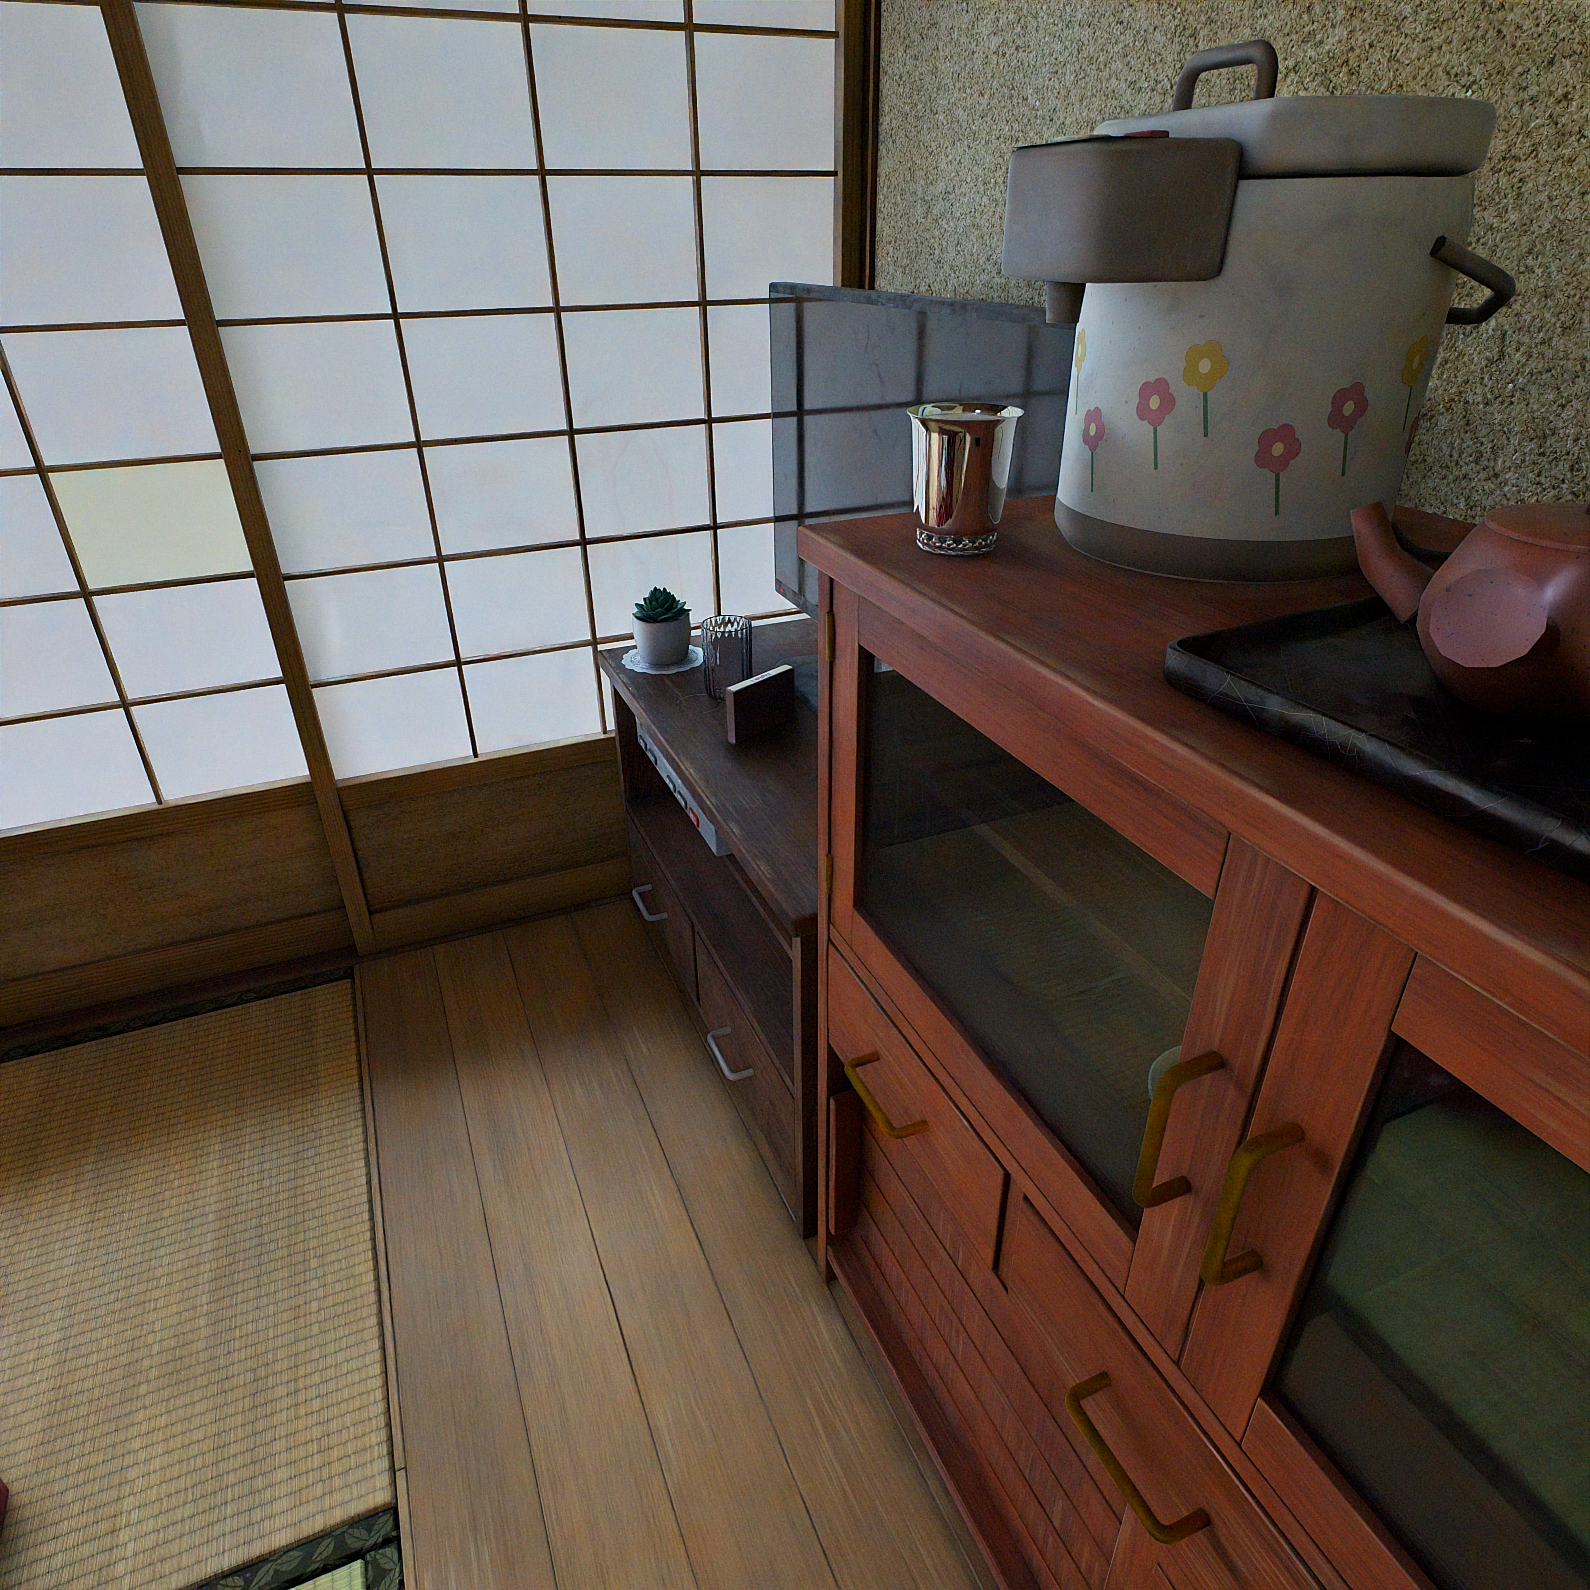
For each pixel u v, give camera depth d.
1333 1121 0.401
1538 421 0.691
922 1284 0.917
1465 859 0.343
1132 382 0.584
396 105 1.193
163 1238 1.179
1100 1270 0.585
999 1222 0.692
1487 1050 0.334
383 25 1.157
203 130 1.136
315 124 1.172
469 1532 0.909
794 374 1.359
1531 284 0.678
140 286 1.204
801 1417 0.993
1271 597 0.583
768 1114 1.193
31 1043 1.466
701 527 1.552
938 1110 0.744
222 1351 1.059
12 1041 1.470
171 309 1.225
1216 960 0.444
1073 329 0.843
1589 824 0.354
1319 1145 0.411
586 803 1.683
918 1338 0.952
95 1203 1.223
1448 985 0.343
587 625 1.565
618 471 1.480
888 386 1.138
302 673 1.407
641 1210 1.204
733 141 1.348
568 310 1.348
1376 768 0.382
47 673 1.343
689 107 1.307
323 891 1.610
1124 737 0.449
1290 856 0.376
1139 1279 0.550
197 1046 1.457
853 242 1.439
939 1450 0.907
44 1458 0.969
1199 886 0.445
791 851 1.028
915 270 1.354
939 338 1.026
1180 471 0.582
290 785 1.506
